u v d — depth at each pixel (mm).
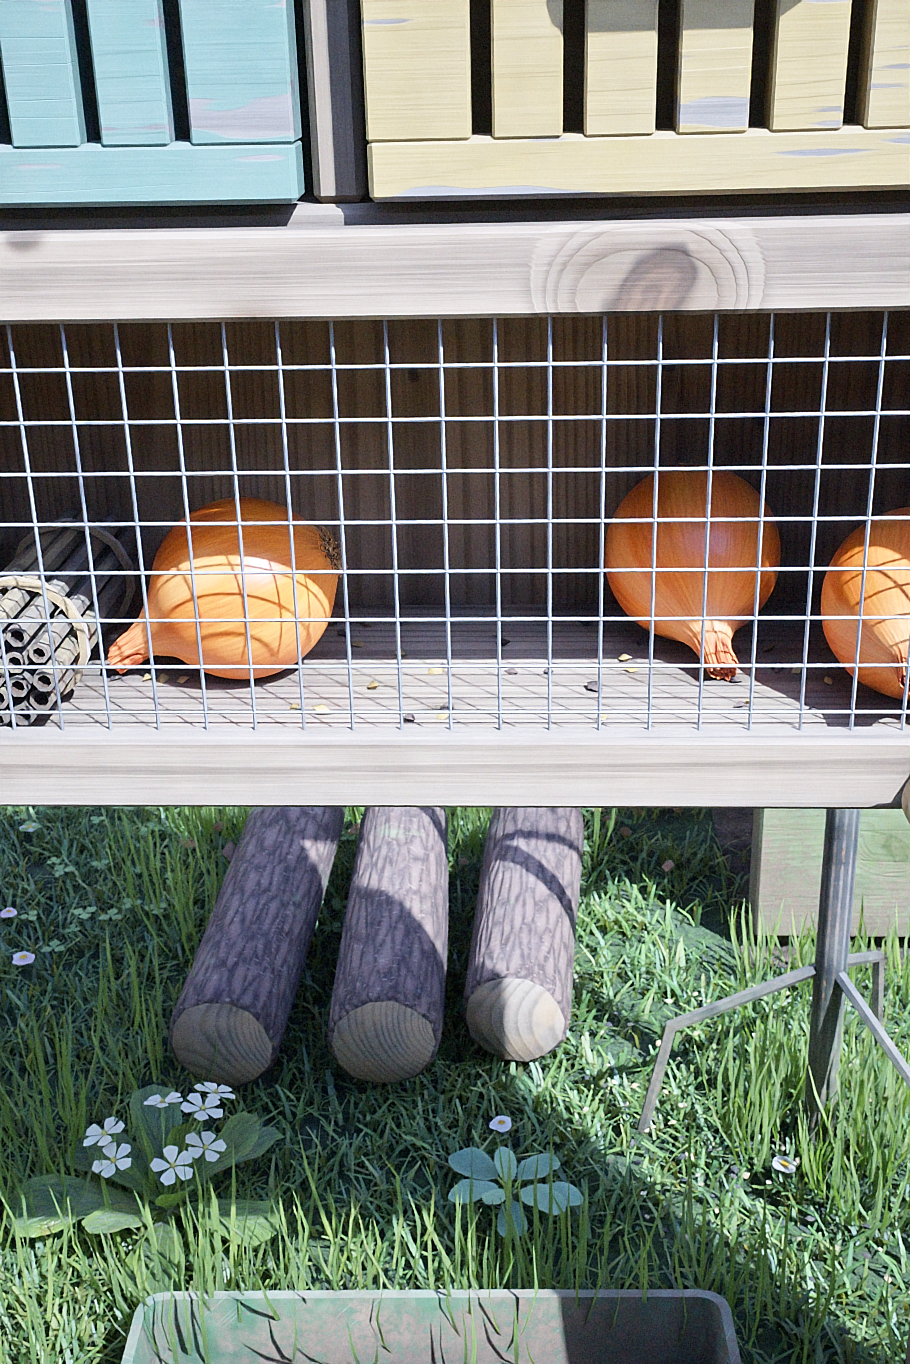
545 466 757
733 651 713
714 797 604
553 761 602
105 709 675
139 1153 1243
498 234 527
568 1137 1292
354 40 527
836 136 514
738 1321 1111
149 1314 1050
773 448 747
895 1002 1448
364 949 1375
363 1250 1171
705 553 575
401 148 522
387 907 1427
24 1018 1474
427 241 529
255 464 764
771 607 769
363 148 541
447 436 753
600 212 540
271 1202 1151
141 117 523
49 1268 1114
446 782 608
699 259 526
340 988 1345
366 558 780
